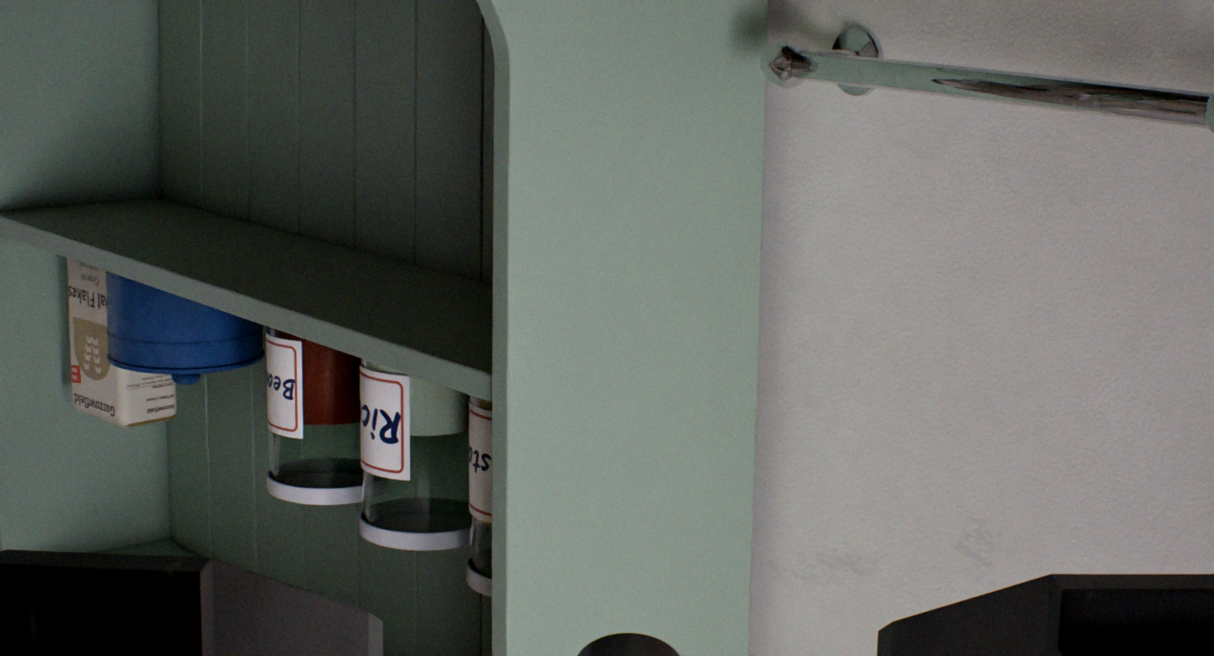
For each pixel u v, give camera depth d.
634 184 1.289
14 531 1.990
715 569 1.385
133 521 2.070
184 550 2.061
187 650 0.200
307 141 1.784
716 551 1.383
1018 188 1.204
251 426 1.925
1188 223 1.109
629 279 1.299
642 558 1.344
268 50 1.823
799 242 1.358
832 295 1.339
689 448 1.353
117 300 1.708
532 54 1.225
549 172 1.248
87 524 2.039
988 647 0.223
